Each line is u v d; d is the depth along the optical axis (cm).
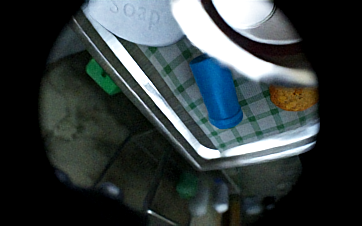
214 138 18.7
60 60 62.2
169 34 9.2
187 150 21.7
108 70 15.9
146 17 9.2
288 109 12.6
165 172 97.4
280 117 13.9
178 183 84.4
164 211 82.1
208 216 118.2
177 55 13.1
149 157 90.8
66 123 56.6
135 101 17.9
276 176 146.7
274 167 137.3
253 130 16.0
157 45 10.3
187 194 79.9
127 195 67.5
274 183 157.2
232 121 12.0
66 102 59.6
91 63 54.8
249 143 17.9
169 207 86.8
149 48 13.3
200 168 23.8
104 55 14.9
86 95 69.9
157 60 13.9
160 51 13.2
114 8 9.2
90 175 56.9
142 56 14.5
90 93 72.3
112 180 64.6
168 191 92.3
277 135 15.8
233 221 147.6
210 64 9.6
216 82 10.2
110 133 74.2
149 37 10.1
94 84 76.3
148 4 8.6
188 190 79.5
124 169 72.7
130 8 9.1
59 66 61.1
